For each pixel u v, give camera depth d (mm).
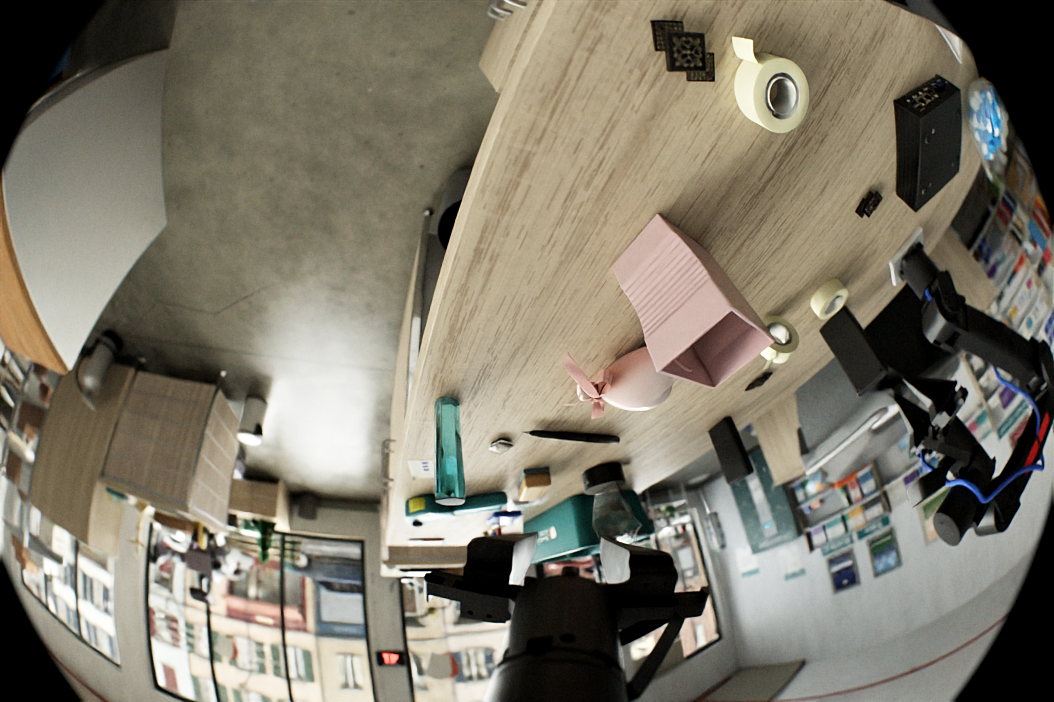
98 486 767
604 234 230
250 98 618
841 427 805
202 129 615
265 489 2893
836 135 148
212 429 1448
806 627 2972
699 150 177
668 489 5783
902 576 1802
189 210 824
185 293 1104
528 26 273
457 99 825
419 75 738
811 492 3583
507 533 1177
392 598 3292
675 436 591
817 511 3588
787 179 190
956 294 163
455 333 292
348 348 1636
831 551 3143
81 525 541
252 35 445
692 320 178
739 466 512
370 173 969
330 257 1199
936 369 453
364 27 568
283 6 411
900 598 1655
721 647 3987
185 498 1097
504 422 436
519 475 620
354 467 2896
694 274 187
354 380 1855
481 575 180
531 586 157
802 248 250
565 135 168
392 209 1098
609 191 202
